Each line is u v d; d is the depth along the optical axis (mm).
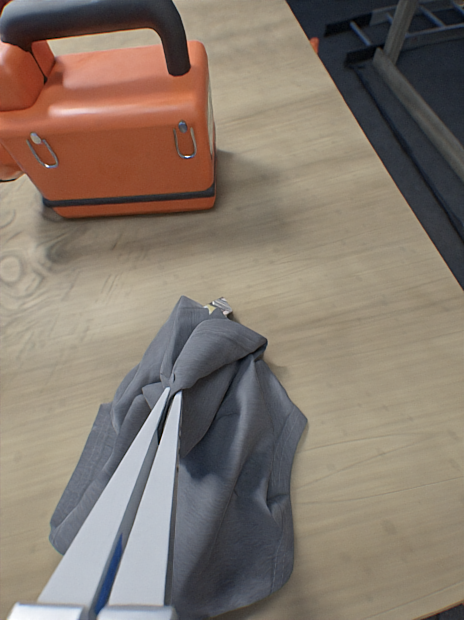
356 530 189
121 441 201
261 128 394
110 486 108
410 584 175
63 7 221
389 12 2309
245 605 173
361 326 250
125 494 105
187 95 241
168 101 240
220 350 198
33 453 231
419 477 198
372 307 258
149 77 260
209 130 278
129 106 243
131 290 293
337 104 399
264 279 283
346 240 294
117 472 114
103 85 261
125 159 273
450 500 191
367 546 185
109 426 232
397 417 216
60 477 221
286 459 208
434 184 1518
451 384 223
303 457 209
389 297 260
